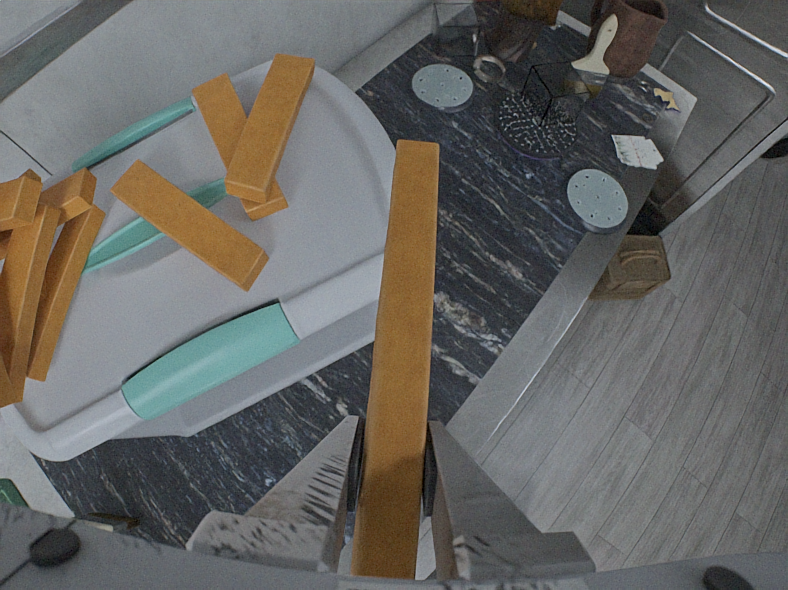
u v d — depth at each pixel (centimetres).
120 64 41.5
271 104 31.6
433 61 76.7
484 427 55.6
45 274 28.7
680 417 149.3
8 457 52.3
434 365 58.2
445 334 59.6
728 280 168.6
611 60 70.2
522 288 61.8
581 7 105.7
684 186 128.7
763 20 75.2
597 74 68.2
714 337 159.9
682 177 126.8
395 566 9.8
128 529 47.2
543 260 63.3
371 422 11.6
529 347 59.1
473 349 58.9
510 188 67.3
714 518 135.0
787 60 77.2
